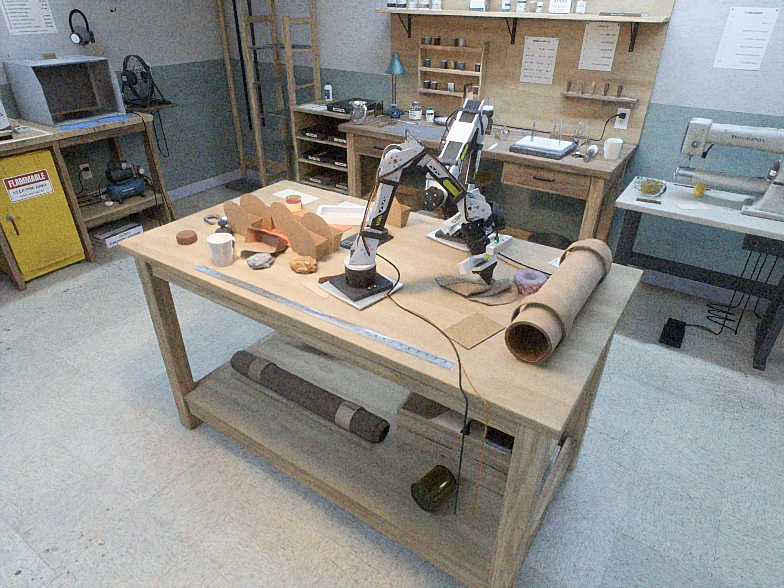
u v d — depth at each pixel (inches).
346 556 69.20
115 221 166.89
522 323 47.06
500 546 54.23
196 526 72.89
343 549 70.06
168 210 156.58
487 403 44.67
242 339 111.59
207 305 123.37
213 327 115.43
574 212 137.08
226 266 65.32
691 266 117.15
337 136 155.42
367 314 55.96
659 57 111.04
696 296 128.65
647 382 100.32
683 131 115.14
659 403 95.25
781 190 94.40
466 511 66.33
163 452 84.40
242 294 59.40
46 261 132.10
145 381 99.52
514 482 48.79
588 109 123.46
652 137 119.10
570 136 122.04
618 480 80.24
